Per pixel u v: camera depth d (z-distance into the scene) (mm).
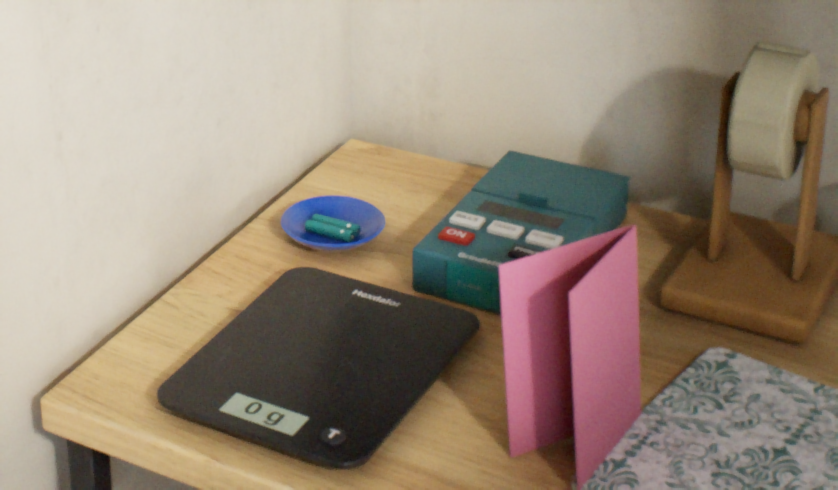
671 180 1464
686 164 1450
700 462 1102
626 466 1103
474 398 1191
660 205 1479
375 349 1224
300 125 1548
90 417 1198
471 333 1238
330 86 1587
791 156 1236
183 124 1368
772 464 1096
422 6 1546
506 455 1128
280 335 1249
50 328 1256
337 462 1103
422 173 1518
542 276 1091
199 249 1429
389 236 1414
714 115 1419
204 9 1363
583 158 1506
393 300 1286
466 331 1240
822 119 1233
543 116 1514
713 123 1422
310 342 1238
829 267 1288
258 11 1441
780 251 1314
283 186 1541
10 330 1213
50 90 1201
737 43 1384
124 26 1268
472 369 1225
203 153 1405
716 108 1415
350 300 1289
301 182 1515
